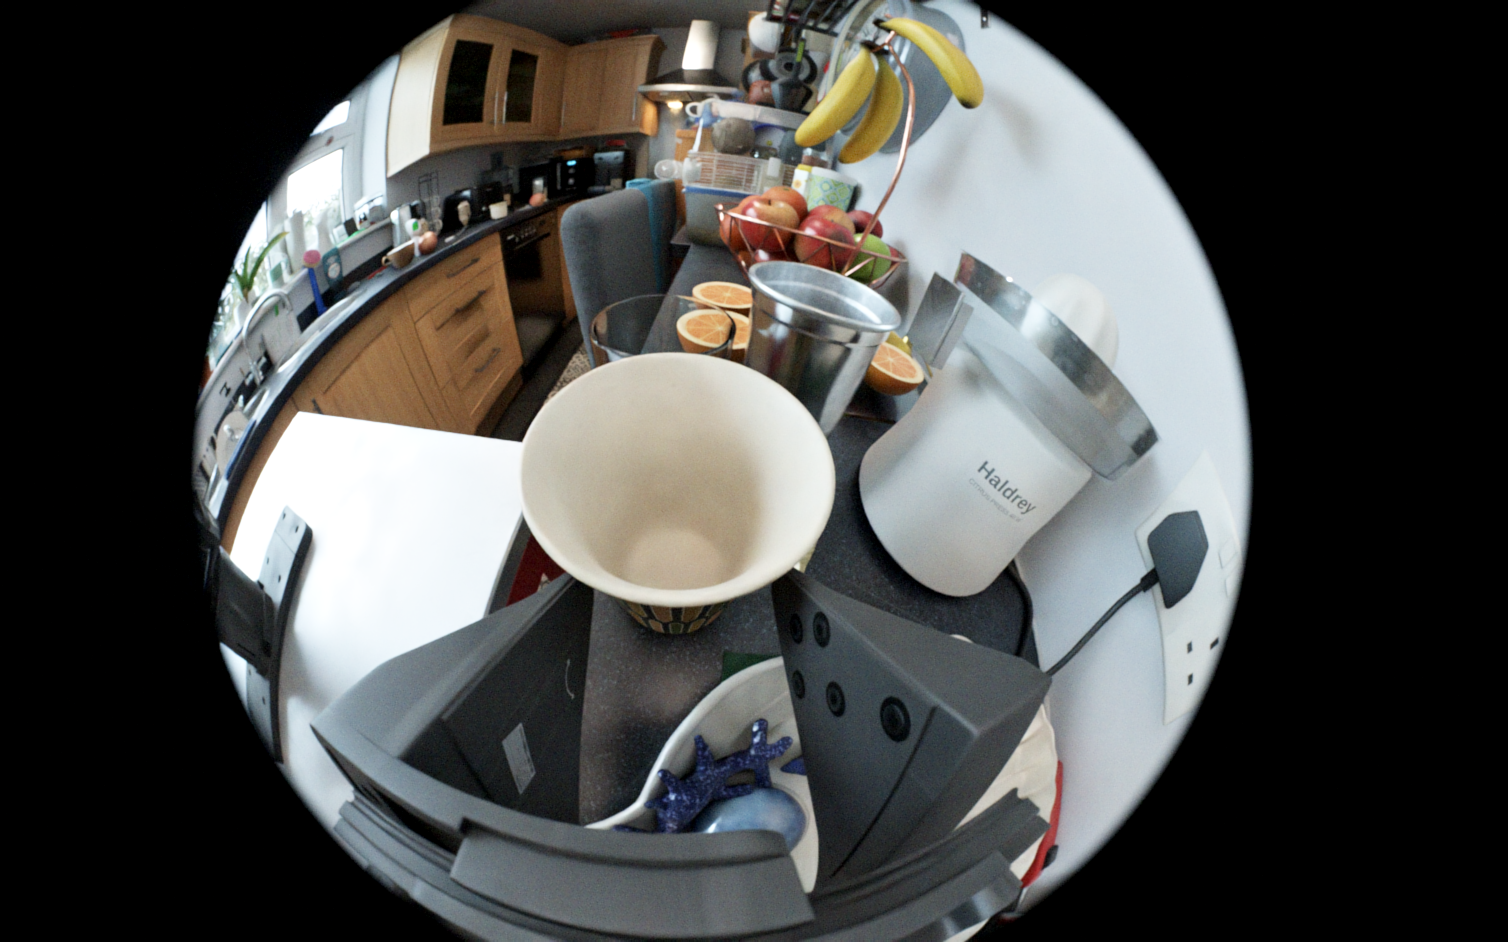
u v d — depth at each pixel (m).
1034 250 0.159
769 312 0.136
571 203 1.446
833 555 0.196
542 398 1.539
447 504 0.133
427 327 0.736
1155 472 0.072
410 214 0.627
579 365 1.742
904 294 0.408
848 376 0.148
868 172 0.459
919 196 0.321
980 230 0.225
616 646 0.147
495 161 0.949
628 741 0.118
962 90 0.079
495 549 0.125
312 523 0.095
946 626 0.170
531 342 1.512
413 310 0.642
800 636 0.073
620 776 0.106
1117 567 0.099
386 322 0.540
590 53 0.708
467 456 0.153
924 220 0.325
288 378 0.219
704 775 0.093
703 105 0.763
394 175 0.463
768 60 0.537
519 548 0.137
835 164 0.626
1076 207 0.086
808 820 0.089
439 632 0.095
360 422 0.154
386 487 0.129
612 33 0.597
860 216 0.359
